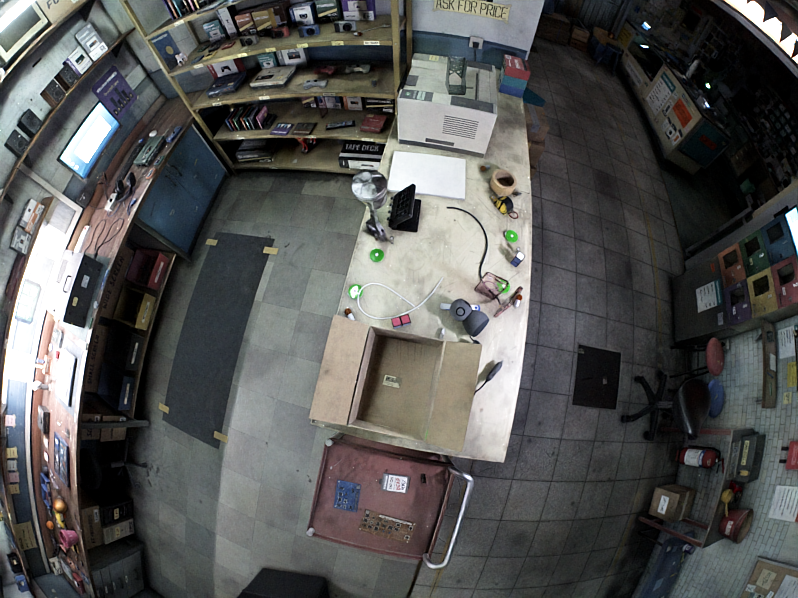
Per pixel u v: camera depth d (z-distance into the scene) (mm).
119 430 1657
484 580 1364
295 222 2112
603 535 1352
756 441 622
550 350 1766
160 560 1411
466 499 828
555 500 1491
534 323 1820
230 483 1634
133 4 721
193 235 2050
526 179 1060
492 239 994
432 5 993
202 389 1814
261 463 1671
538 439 1621
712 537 607
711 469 1029
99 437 1432
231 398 1794
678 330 1661
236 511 1576
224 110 1910
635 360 1691
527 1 809
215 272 2045
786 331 613
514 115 1169
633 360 1692
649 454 1482
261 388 1804
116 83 1168
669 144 1980
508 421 833
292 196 2180
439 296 950
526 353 1773
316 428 1724
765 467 518
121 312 1779
